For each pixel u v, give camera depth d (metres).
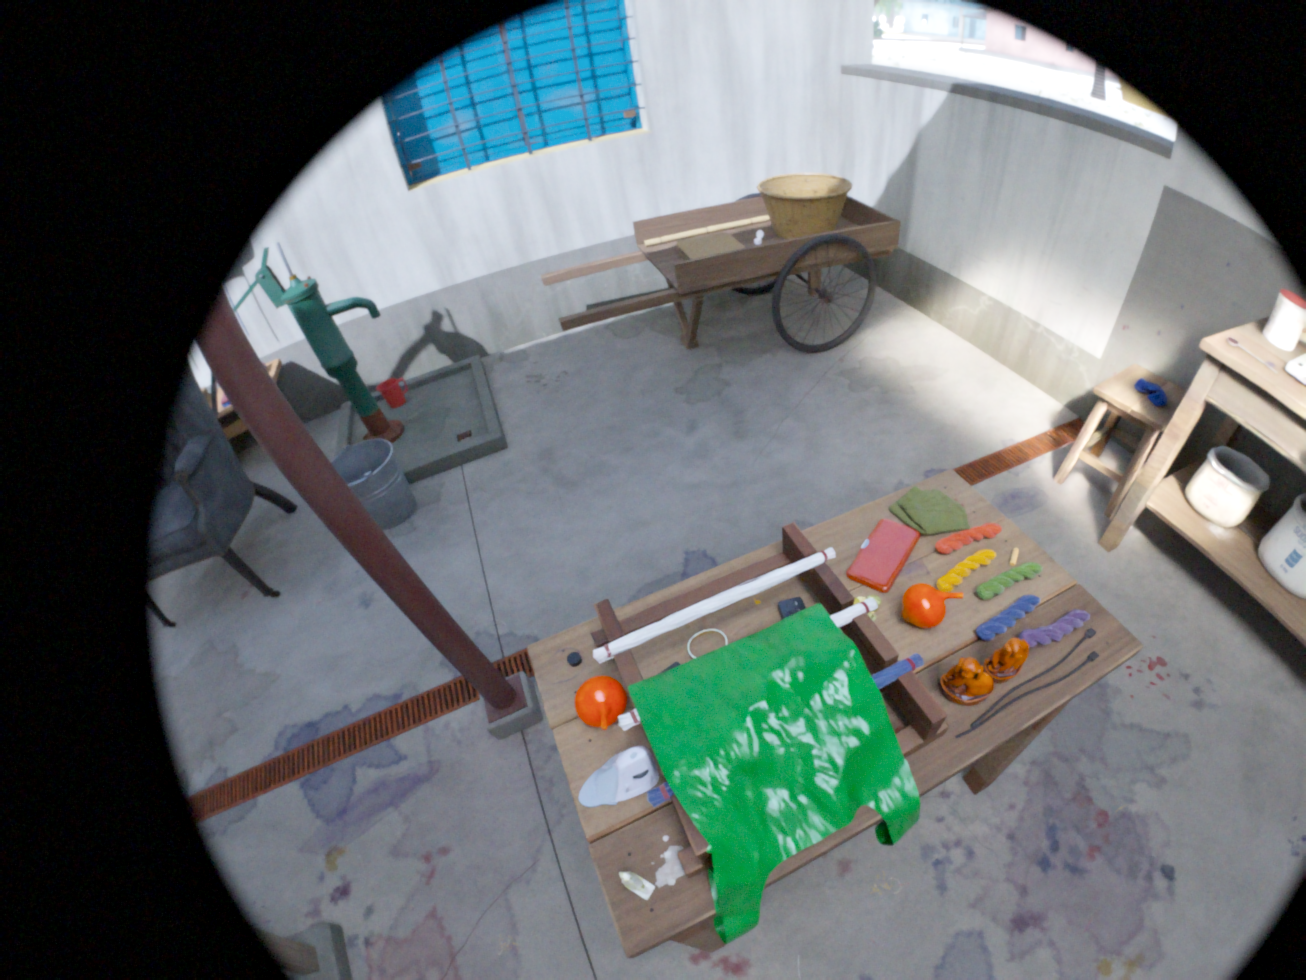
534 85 2.342
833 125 2.986
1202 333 1.771
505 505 2.216
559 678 0.836
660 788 0.633
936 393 2.586
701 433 2.459
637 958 1.210
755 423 2.489
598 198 2.735
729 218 2.883
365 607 1.909
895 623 0.874
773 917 1.260
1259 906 1.151
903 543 0.964
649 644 0.869
